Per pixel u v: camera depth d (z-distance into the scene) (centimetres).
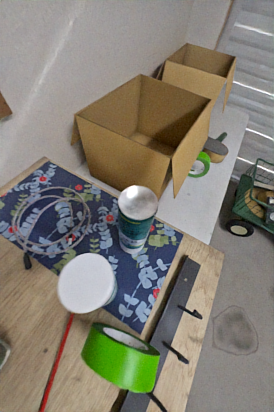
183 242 40.5
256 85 112.8
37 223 39.0
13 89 35.7
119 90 54.8
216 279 36.6
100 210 42.7
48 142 50.5
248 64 107.2
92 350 20.8
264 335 103.7
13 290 31.4
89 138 47.7
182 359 24.3
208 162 61.7
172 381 27.0
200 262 38.3
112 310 31.3
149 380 20.1
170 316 31.6
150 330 30.4
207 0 86.6
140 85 65.1
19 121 40.0
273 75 105.1
